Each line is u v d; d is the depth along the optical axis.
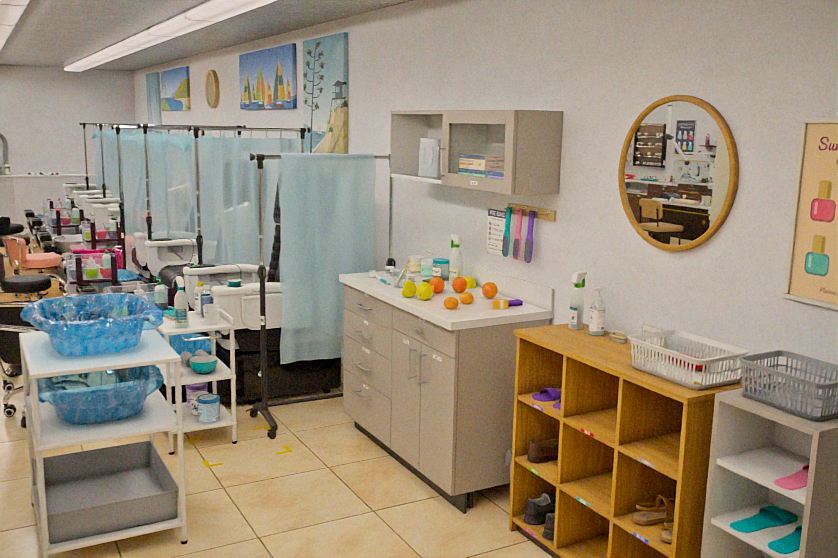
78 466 3.725
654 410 2.955
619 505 2.953
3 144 11.600
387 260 4.858
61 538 3.173
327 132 5.809
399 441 4.055
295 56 6.323
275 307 4.831
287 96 6.464
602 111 3.351
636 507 2.906
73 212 9.733
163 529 3.324
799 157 2.555
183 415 4.487
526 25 3.754
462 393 3.570
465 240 4.359
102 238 8.640
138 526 3.316
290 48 6.327
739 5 2.729
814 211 2.535
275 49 6.627
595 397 3.227
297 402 4.748
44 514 3.090
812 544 2.315
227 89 8.033
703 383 2.711
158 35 6.343
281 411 4.948
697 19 2.888
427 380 3.751
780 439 2.677
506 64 3.914
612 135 3.310
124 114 12.363
